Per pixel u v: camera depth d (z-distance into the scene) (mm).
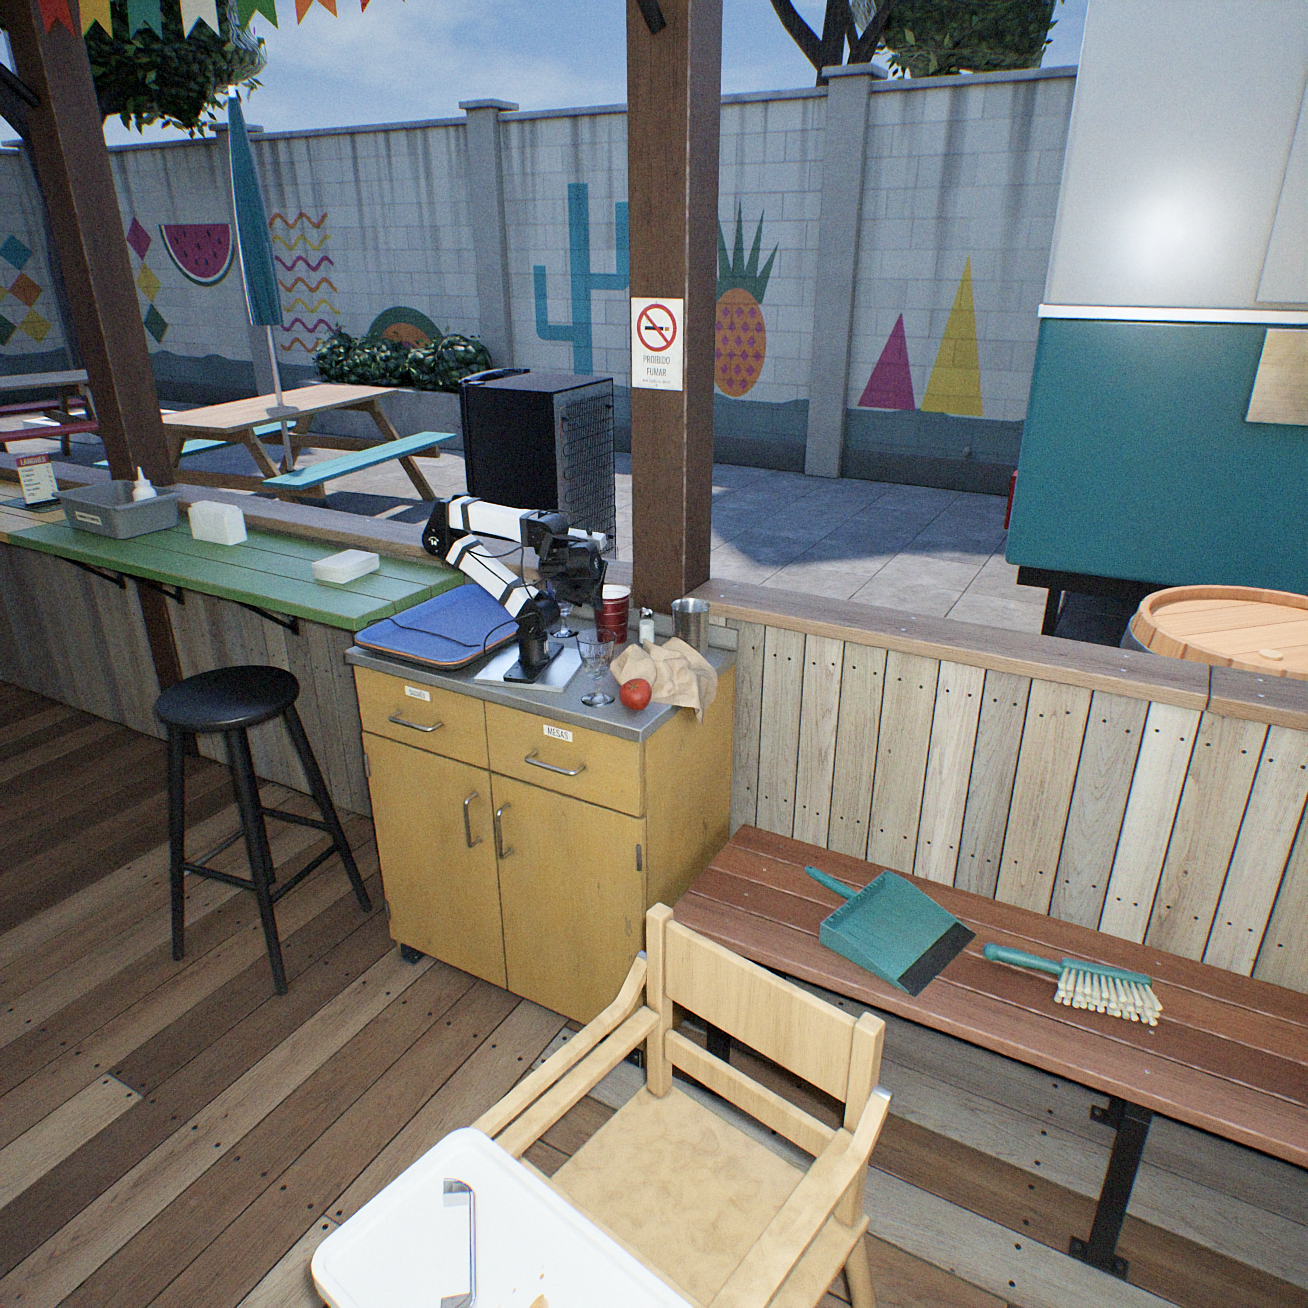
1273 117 2896
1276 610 2284
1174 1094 1555
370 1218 1038
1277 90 2870
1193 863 1817
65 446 8423
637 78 1814
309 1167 1938
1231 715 1674
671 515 2115
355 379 9044
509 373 4447
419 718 2103
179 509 3003
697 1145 1341
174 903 2439
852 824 2174
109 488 2982
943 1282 1718
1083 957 1859
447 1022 2296
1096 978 1739
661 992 1335
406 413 8779
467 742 2051
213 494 3061
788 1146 1978
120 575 3329
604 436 4386
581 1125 2027
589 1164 1314
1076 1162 1941
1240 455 3249
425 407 8640
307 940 2569
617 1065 2175
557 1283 980
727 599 2142
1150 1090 1563
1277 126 2899
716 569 5470
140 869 2865
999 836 1999
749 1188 1279
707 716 2060
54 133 2694
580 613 2306
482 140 8055
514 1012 2326
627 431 8425
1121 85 3035
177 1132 2016
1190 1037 1666
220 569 2512
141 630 3400
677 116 1801
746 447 7907
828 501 6889
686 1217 1242
